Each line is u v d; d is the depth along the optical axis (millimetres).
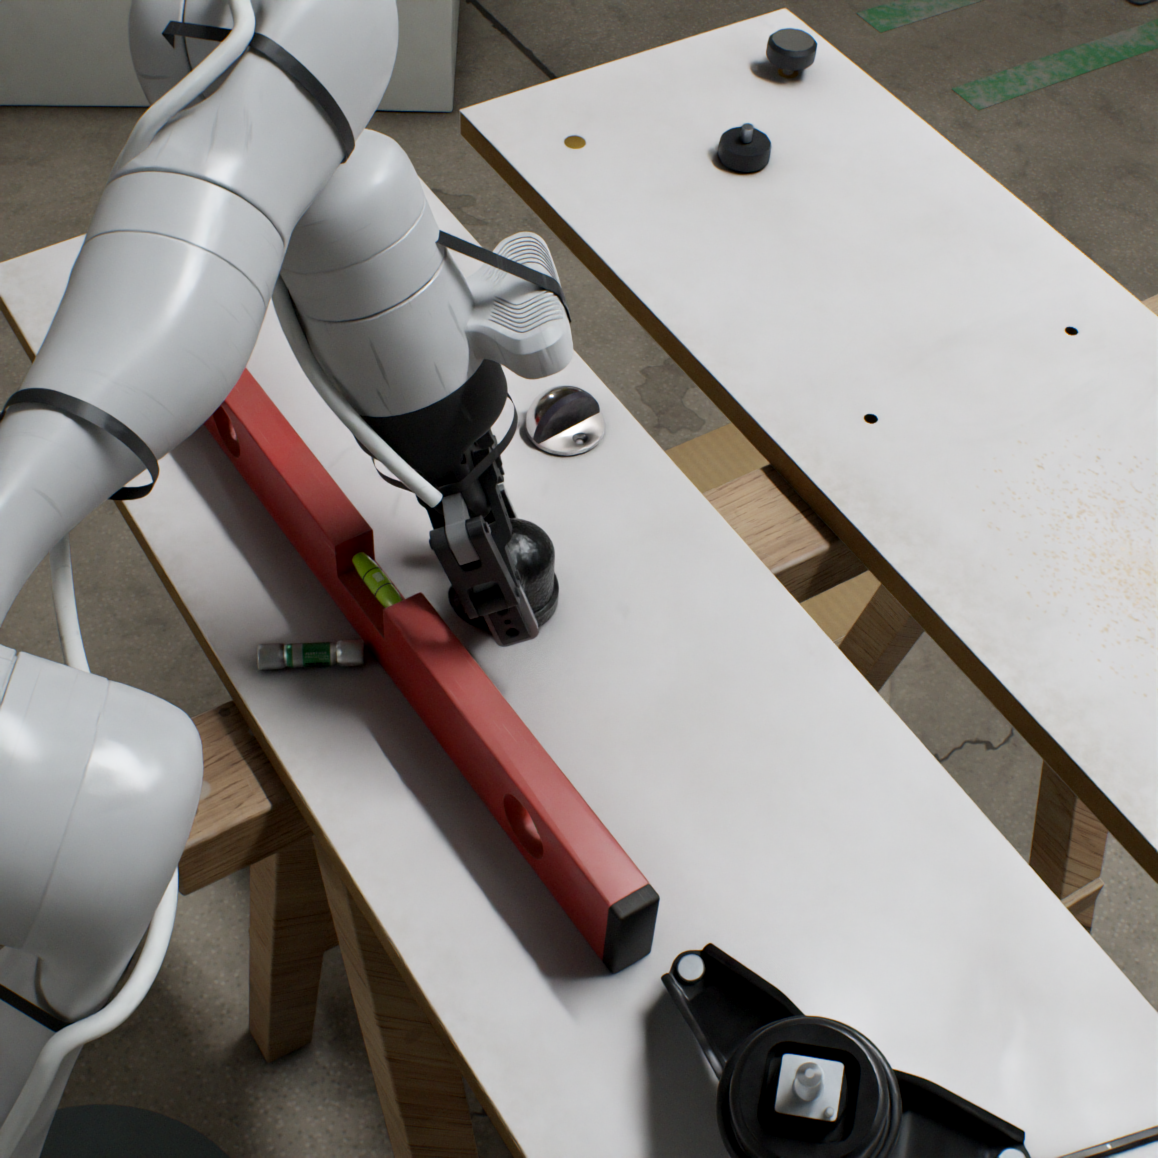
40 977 573
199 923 1618
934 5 2675
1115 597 945
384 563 940
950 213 1154
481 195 2323
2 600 566
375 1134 1495
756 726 881
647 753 868
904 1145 698
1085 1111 755
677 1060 764
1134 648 923
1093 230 2332
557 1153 735
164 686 1790
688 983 770
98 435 581
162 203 608
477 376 777
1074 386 1051
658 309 1080
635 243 1120
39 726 530
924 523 974
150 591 1869
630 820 843
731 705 889
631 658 906
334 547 879
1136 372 1062
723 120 1210
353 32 648
